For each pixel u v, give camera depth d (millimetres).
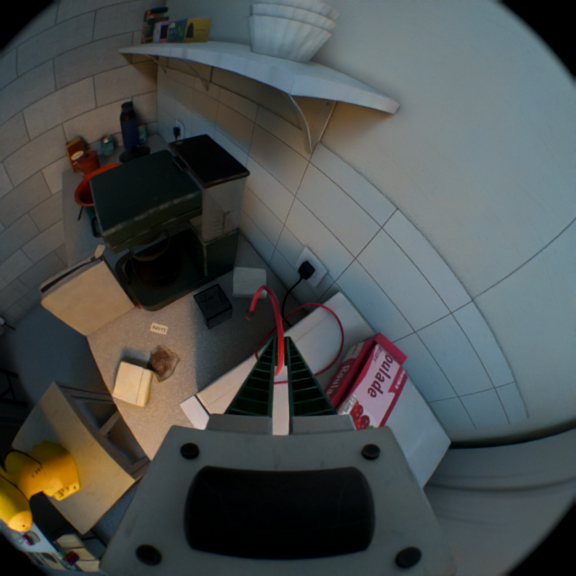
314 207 478
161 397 501
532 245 166
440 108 185
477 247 248
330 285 564
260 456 58
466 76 121
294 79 130
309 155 410
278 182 523
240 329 641
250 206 673
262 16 126
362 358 332
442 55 123
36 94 287
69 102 483
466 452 332
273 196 566
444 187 250
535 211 144
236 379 326
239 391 107
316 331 394
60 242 1058
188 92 595
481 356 294
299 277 655
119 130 842
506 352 249
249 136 509
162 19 289
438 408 425
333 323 410
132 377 474
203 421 286
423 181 273
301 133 391
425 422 354
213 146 424
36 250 917
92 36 256
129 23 320
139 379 477
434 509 249
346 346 394
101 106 644
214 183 371
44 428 345
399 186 310
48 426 355
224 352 600
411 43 140
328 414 91
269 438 66
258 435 67
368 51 195
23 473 131
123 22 294
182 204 361
